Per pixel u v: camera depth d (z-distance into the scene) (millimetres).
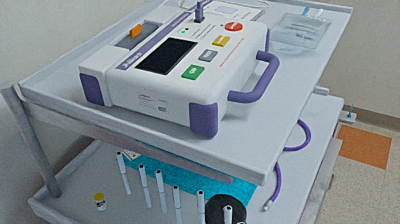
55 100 617
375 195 1920
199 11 662
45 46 807
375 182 1988
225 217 650
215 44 604
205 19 689
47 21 792
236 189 828
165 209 781
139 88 540
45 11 780
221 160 488
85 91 600
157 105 544
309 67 683
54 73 704
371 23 2003
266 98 612
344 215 1830
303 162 891
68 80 682
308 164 885
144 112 571
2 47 716
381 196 1913
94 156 938
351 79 2257
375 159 2122
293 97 611
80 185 862
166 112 545
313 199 881
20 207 879
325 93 1098
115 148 958
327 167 960
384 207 1859
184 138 541
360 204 1879
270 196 814
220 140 534
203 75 534
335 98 1091
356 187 1966
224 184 841
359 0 1964
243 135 541
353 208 1861
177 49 599
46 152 902
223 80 527
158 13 722
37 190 913
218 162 494
